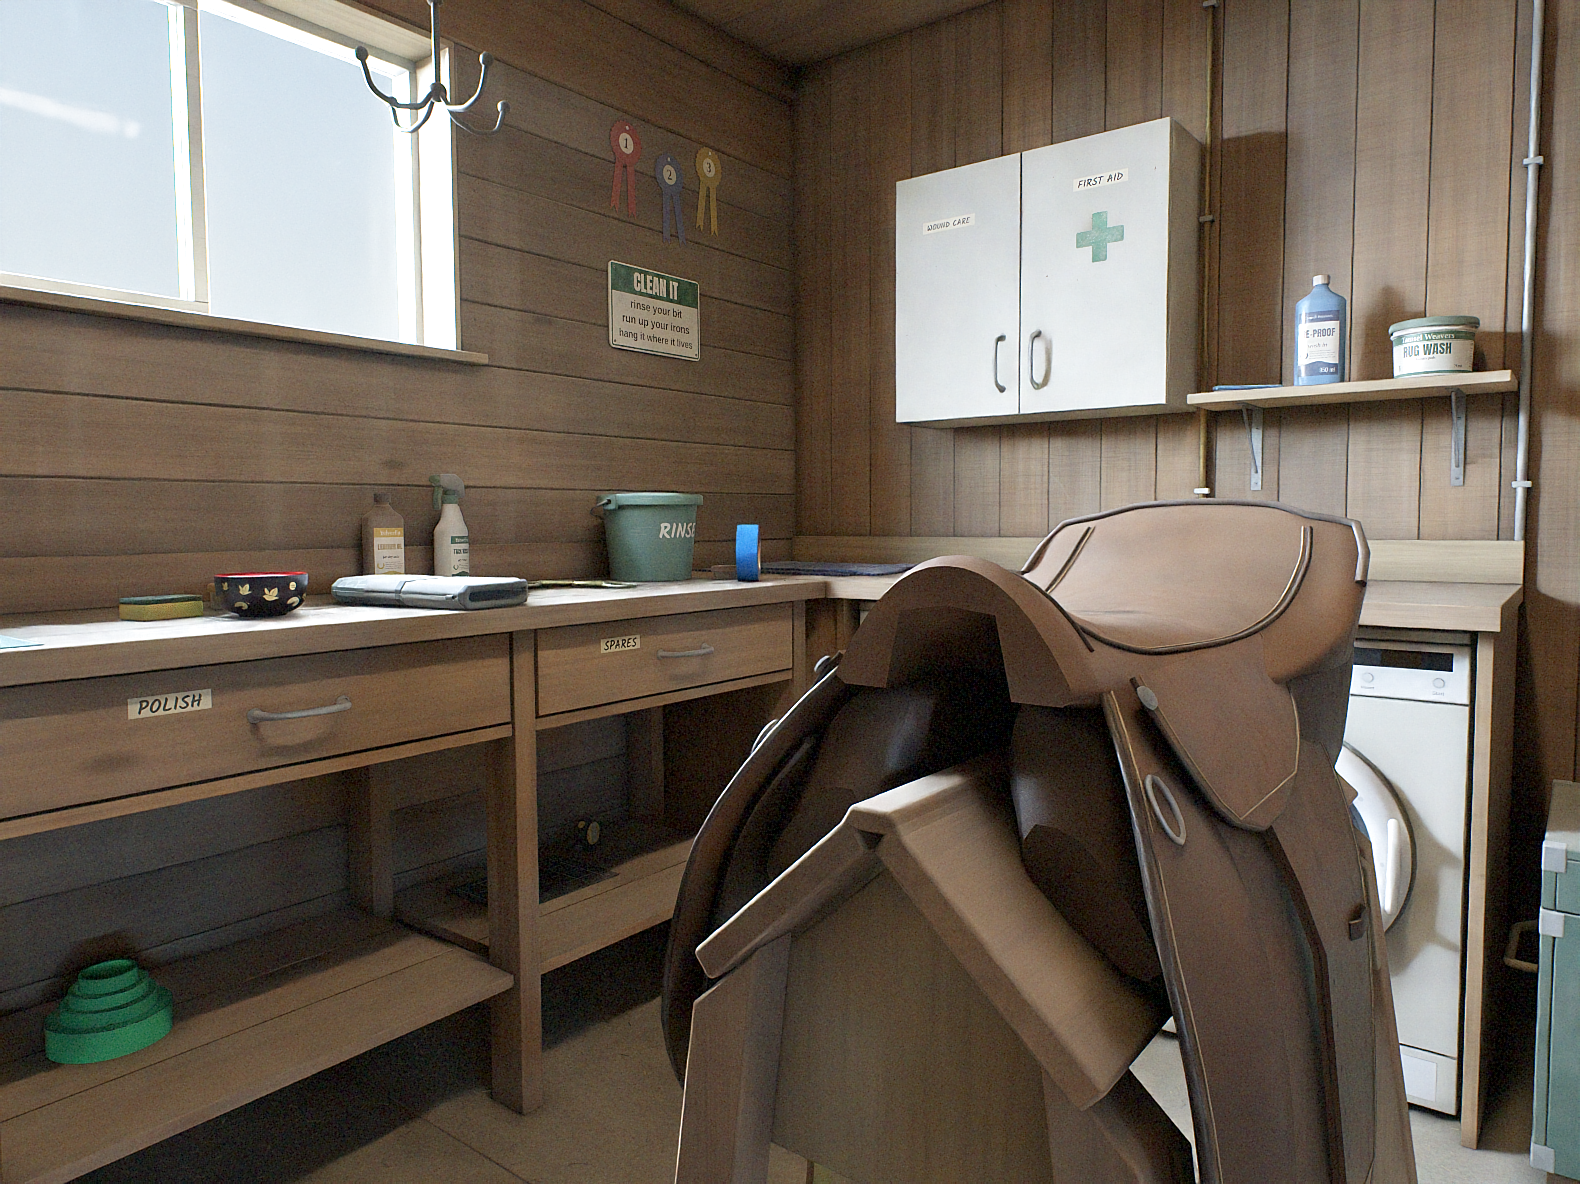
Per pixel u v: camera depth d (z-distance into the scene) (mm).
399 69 2330
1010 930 501
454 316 2309
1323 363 2226
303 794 2072
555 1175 1654
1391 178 2257
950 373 2687
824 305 3202
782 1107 631
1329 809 714
